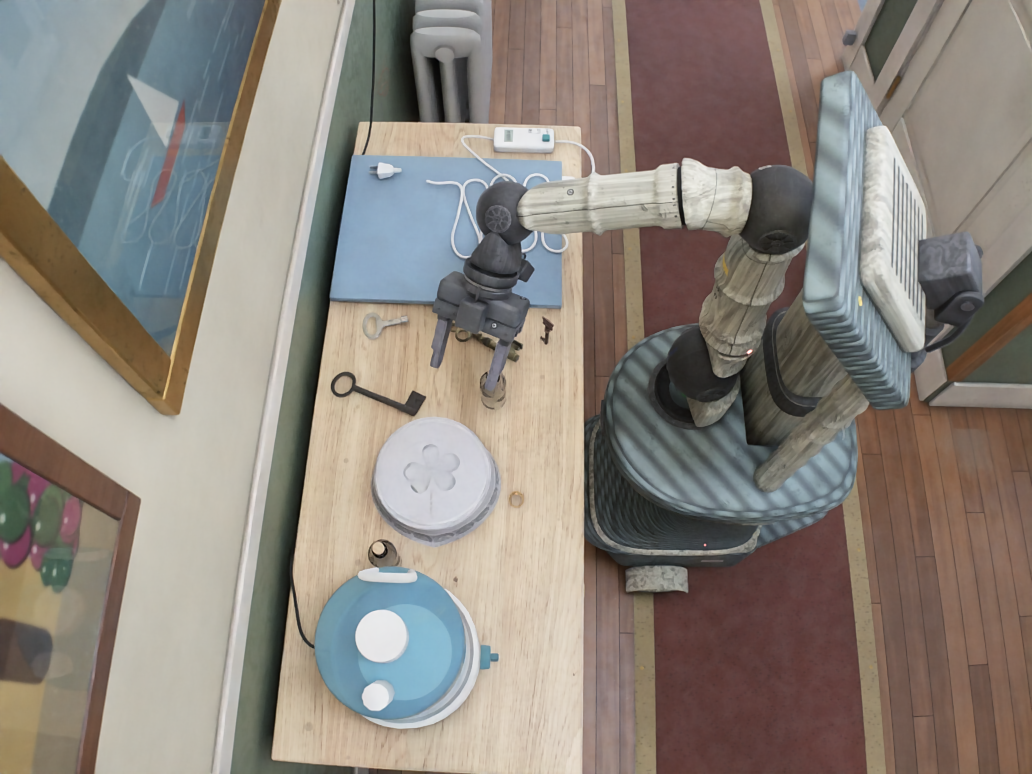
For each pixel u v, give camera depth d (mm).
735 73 2647
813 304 572
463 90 2245
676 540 1678
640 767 1753
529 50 2694
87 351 576
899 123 2292
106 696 603
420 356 1244
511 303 965
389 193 1352
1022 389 2002
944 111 2024
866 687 1819
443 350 1042
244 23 823
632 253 2334
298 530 1129
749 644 1868
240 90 824
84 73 515
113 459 621
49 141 481
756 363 1271
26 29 442
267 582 1042
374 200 1346
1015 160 1706
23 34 439
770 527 1741
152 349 646
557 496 1150
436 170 1374
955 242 657
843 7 2815
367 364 1239
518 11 2779
